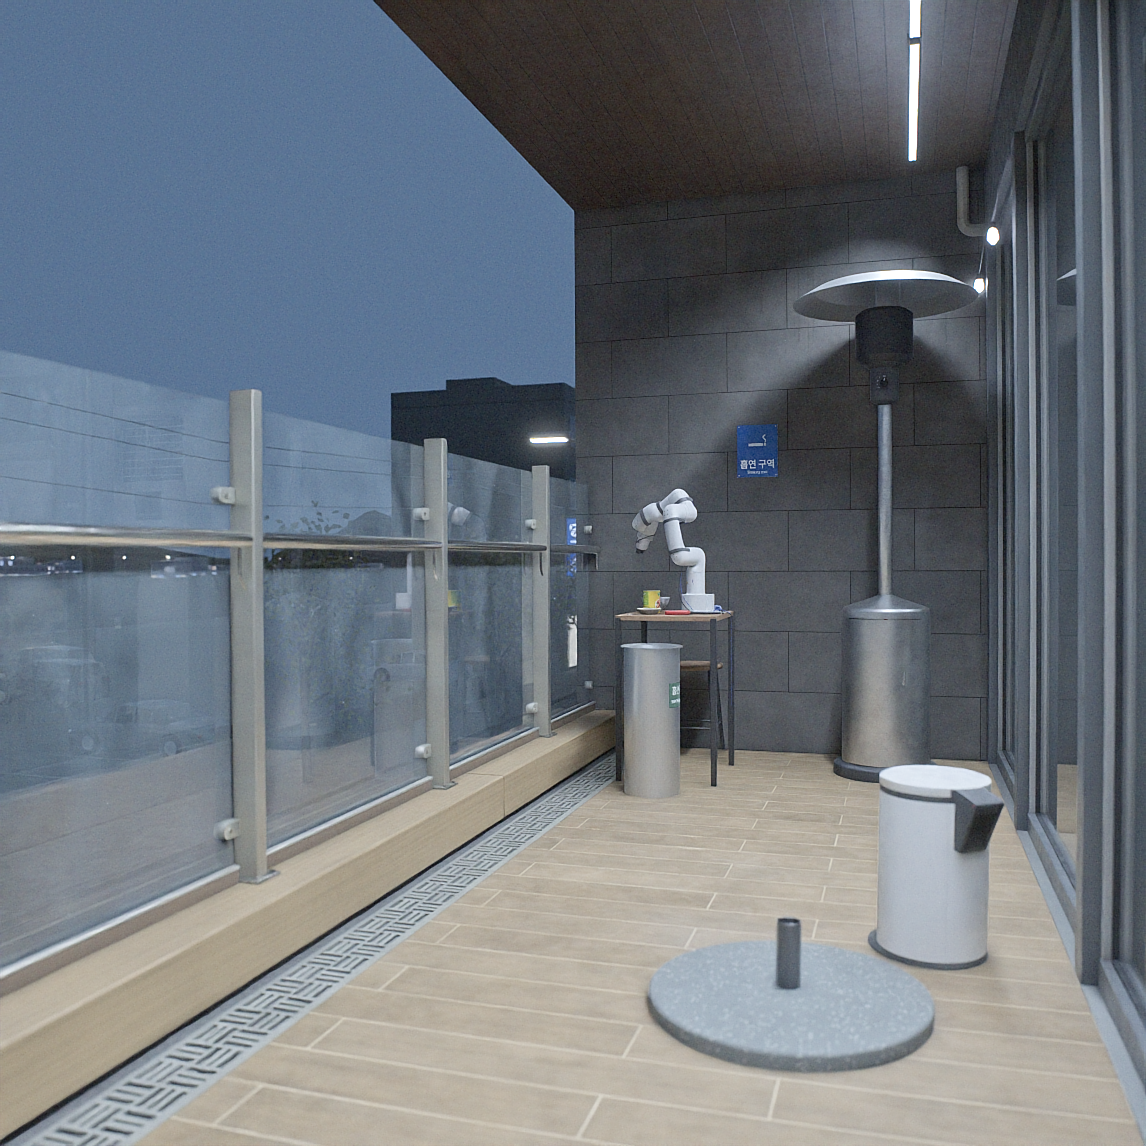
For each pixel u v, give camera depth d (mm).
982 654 4927
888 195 5023
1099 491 2282
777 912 2831
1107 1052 1987
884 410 4616
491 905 2907
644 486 5407
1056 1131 1712
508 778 3859
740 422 5254
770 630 5224
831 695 5139
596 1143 1701
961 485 4944
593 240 5470
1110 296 2248
